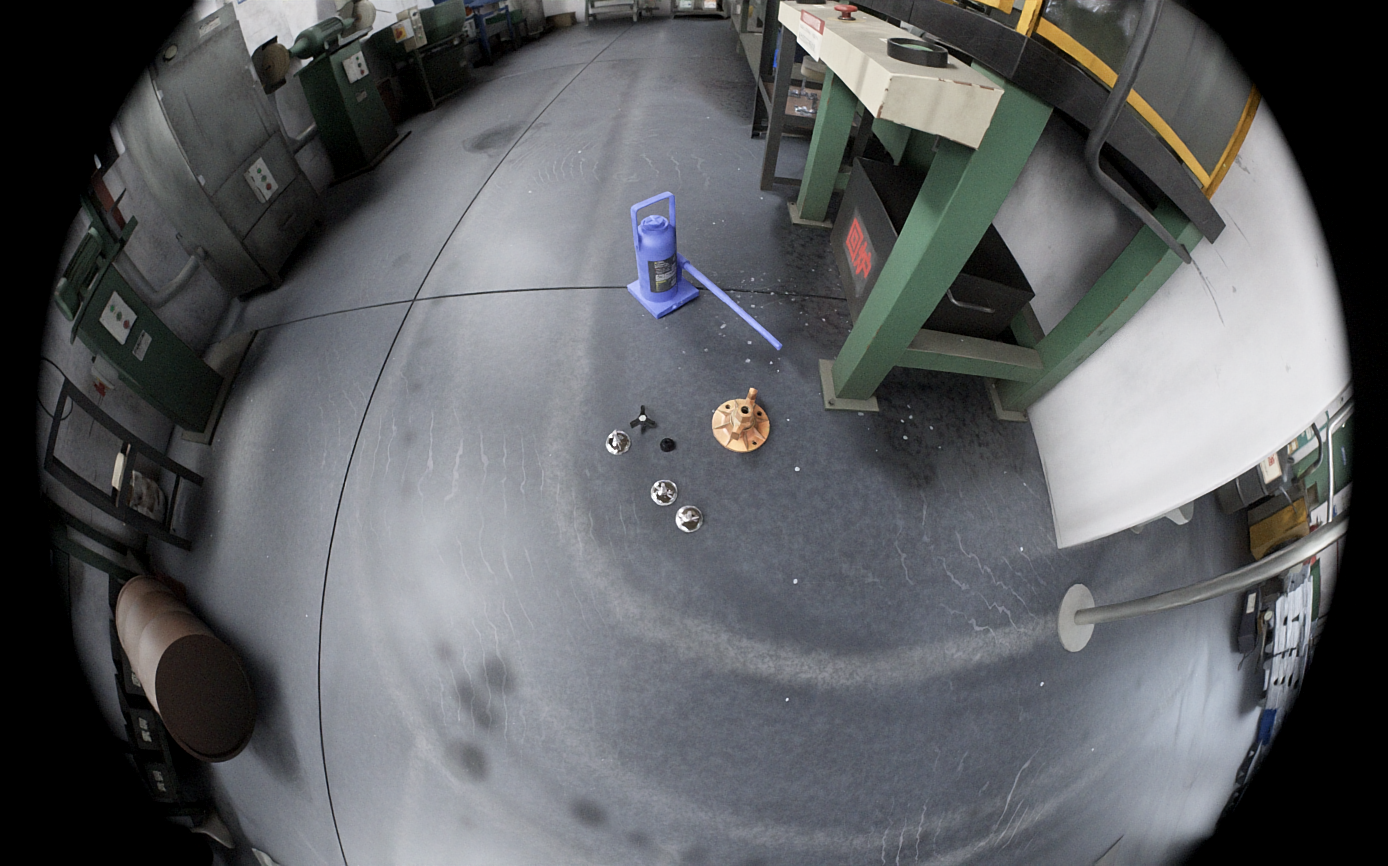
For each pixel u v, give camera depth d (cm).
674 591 69.3
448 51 169.9
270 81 58.3
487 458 79.1
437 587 66.9
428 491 75.4
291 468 75.3
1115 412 55.3
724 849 46.8
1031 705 55.2
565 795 51.1
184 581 52.4
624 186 121.4
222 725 28.4
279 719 45.0
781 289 100.6
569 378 87.7
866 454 81.3
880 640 65.0
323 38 68.1
